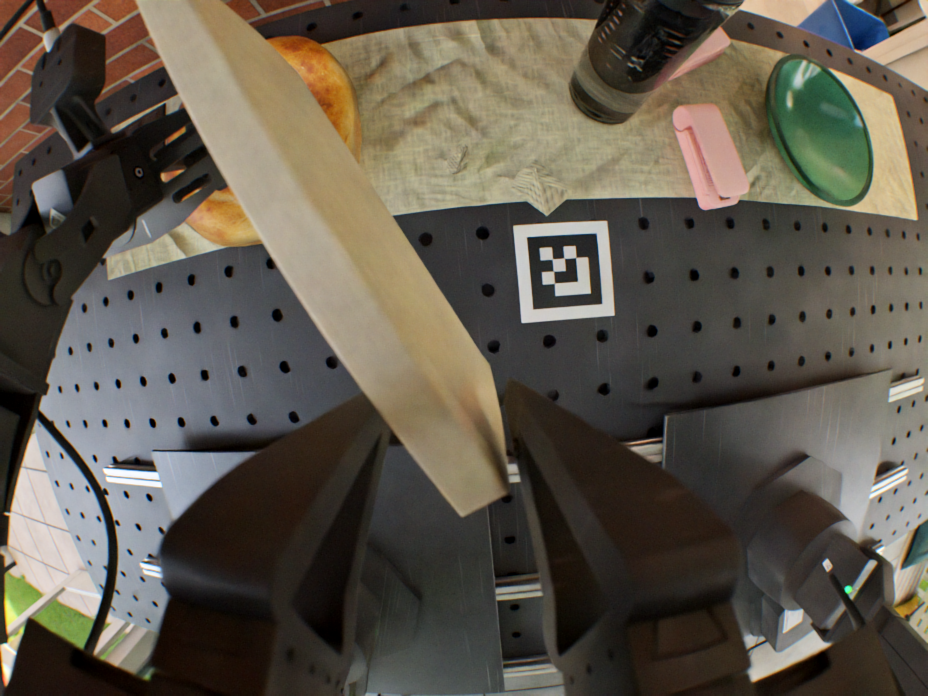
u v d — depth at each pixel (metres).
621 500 0.060
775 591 0.309
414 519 0.372
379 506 0.371
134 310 0.373
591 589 0.076
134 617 0.454
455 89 0.336
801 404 0.350
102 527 0.424
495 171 0.348
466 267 0.362
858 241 0.345
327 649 0.061
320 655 0.057
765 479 0.363
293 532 0.051
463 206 0.354
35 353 0.095
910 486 0.397
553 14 0.320
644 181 0.346
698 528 0.051
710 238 0.353
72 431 0.401
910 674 0.109
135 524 0.419
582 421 0.088
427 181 0.350
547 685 1.420
